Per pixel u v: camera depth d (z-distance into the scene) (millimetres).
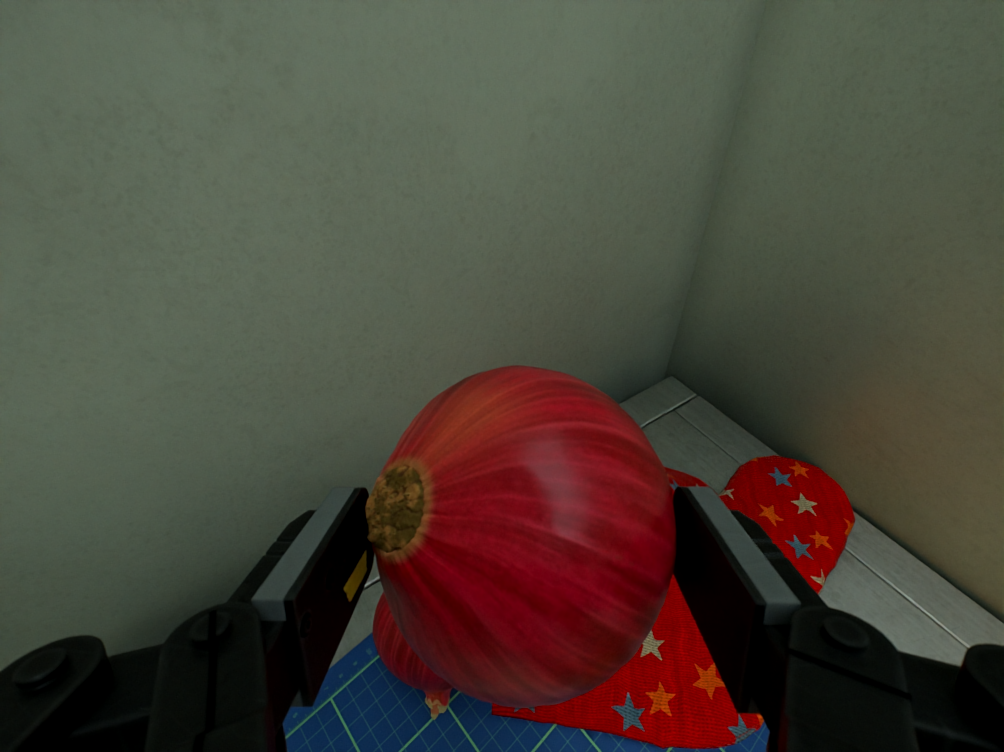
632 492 87
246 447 288
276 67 190
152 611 324
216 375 251
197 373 245
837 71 287
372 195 240
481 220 284
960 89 245
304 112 204
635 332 450
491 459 87
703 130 341
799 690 55
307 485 334
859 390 352
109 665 64
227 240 216
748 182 362
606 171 315
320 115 208
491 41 228
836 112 296
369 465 357
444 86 228
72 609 288
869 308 324
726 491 363
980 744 54
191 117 185
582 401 96
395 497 92
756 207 365
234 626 66
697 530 93
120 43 163
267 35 183
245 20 177
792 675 57
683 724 253
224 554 329
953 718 57
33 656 60
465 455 89
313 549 84
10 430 214
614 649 85
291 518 344
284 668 73
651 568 86
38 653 61
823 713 53
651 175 339
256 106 194
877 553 334
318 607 81
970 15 232
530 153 275
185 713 54
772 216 357
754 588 73
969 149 251
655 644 281
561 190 303
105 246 194
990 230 256
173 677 59
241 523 321
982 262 264
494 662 83
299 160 213
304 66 194
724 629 81
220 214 209
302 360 274
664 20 272
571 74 261
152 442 253
